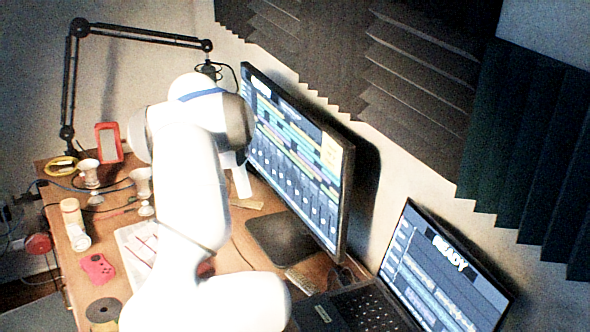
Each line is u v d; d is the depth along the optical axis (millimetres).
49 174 1763
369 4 1128
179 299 776
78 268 1403
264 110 1425
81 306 1293
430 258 1057
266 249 1472
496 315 914
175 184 806
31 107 2086
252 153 1580
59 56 2047
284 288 837
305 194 1330
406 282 1119
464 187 1004
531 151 861
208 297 792
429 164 1065
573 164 775
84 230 1518
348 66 1248
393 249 1157
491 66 878
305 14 1357
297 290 1359
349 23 1194
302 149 1283
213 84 1015
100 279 1347
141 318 766
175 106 915
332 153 1160
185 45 1757
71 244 1415
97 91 2183
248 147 1365
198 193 807
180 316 771
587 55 768
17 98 2045
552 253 862
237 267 1425
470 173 987
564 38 793
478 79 932
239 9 1701
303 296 1344
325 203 1247
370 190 1363
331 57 1283
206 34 2151
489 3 867
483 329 938
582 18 761
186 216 798
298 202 1378
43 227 1838
